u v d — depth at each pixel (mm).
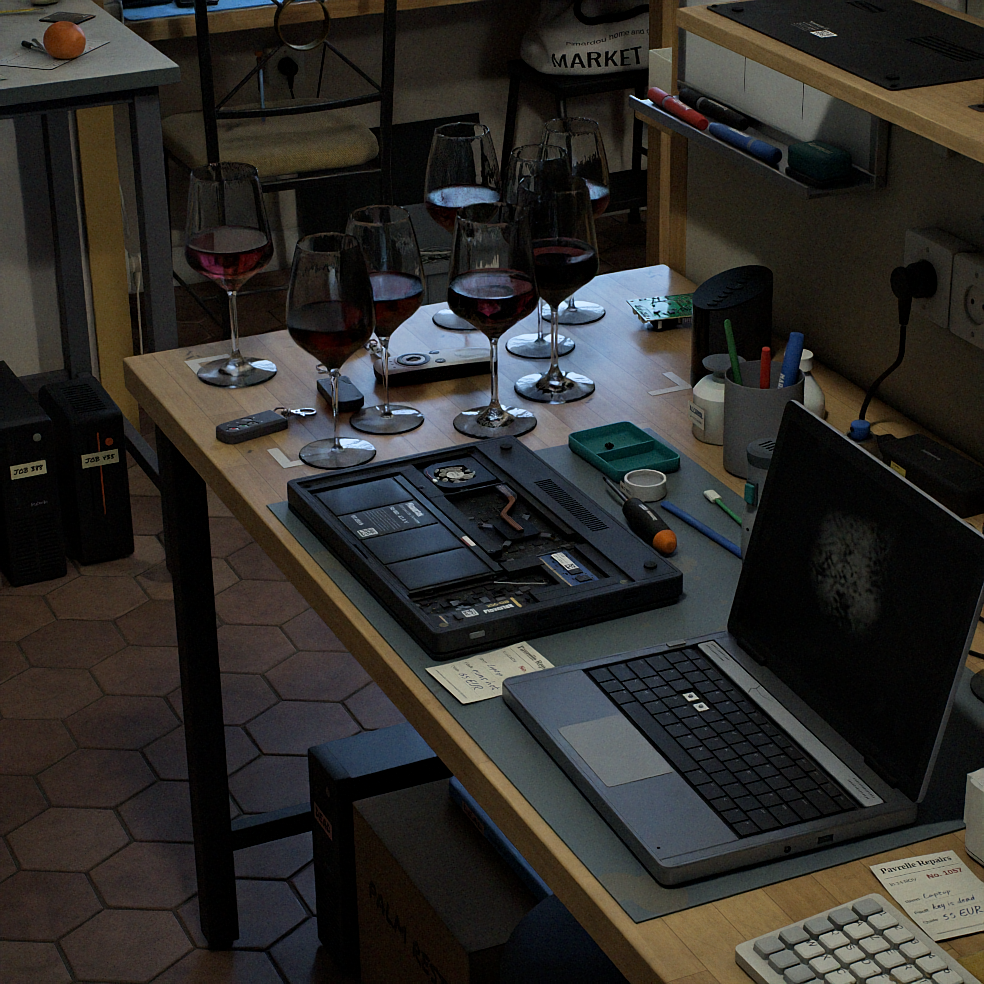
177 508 2768
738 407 2379
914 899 1739
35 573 3974
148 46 3704
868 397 2494
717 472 2425
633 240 5526
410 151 5398
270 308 5156
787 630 1990
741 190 2794
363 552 2209
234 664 3723
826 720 1932
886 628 1863
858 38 2208
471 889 2668
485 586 2160
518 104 5489
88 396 4006
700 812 1813
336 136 4643
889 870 1770
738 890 1751
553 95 5518
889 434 2445
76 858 3238
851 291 2614
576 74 5127
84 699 3631
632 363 2697
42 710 3603
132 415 4527
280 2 4363
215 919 3014
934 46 2178
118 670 3711
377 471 2373
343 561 2236
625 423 2502
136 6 4481
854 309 2615
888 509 1869
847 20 2270
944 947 1687
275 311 5137
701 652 2053
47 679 3689
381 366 2648
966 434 2462
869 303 2585
